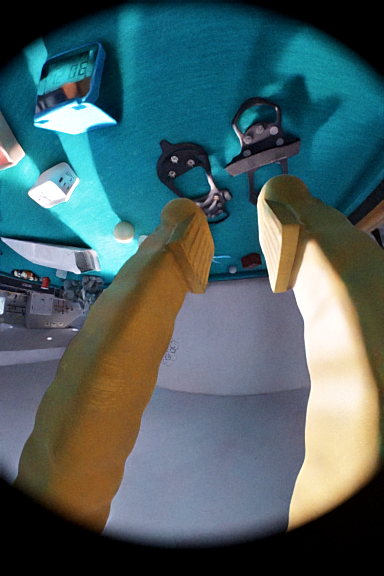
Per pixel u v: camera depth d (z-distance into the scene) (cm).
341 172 12.2
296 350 131.9
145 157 15.9
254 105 7.6
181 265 5.3
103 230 33.9
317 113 5.7
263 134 11.0
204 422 93.0
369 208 11.6
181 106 9.0
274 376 130.5
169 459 46.5
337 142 7.9
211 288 190.8
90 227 31.6
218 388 146.9
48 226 26.9
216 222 32.8
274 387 125.1
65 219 26.2
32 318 345.0
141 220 31.5
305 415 64.3
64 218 25.8
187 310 191.8
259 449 46.5
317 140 9.3
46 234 30.2
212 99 8.0
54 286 121.9
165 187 22.2
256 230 36.4
